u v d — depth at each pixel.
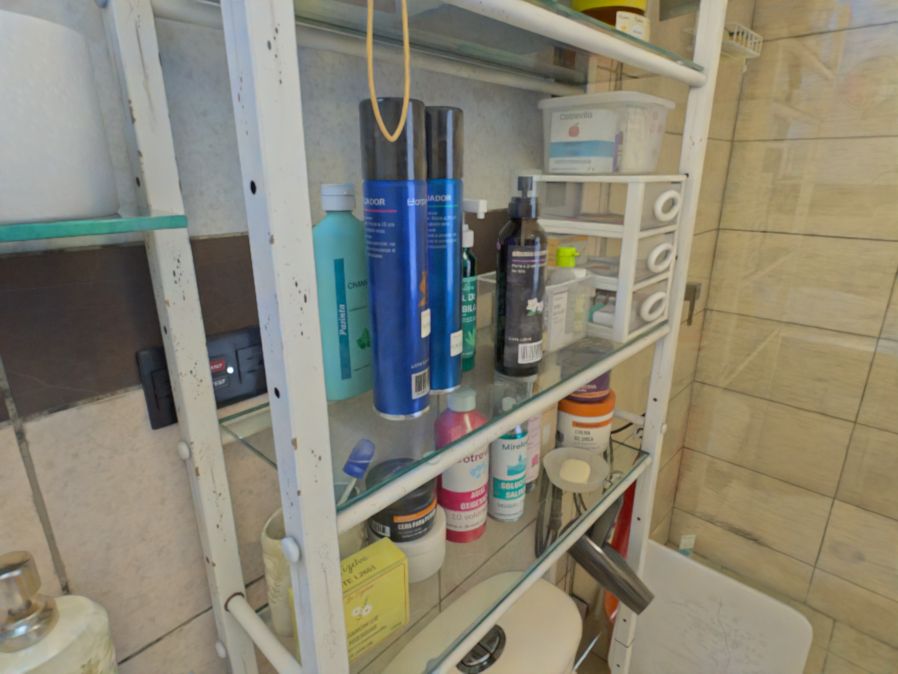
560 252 0.602
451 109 0.419
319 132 0.496
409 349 0.425
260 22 0.224
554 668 0.694
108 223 0.274
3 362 0.348
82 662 0.347
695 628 0.974
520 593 0.557
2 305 0.341
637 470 0.778
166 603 0.472
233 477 0.496
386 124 0.369
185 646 0.496
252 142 0.240
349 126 0.520
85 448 0.396
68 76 0.258
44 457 0.377
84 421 0.391
